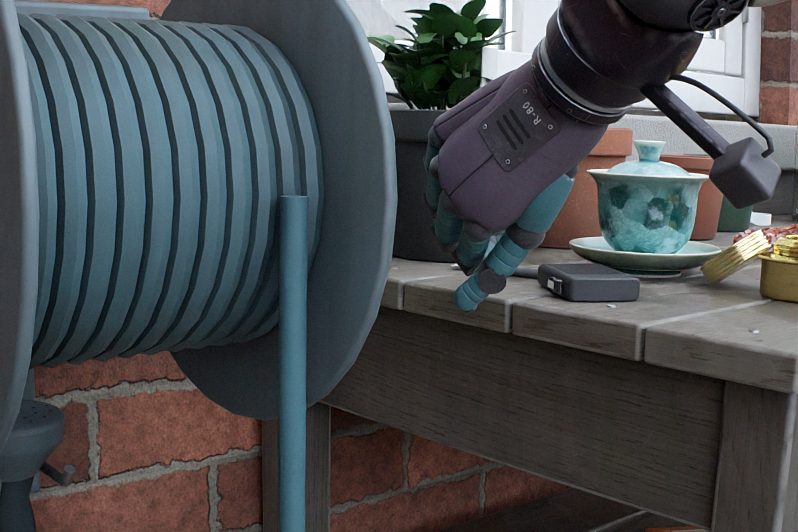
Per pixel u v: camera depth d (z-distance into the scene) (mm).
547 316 648
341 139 576
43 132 481
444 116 608
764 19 1515
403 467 1067
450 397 752
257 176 560
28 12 742
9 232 436
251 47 594
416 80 845
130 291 528
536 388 690
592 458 658
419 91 846
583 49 518
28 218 423
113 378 842
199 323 585
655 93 517
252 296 586
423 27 862
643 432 627
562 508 1114
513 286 731
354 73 564
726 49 1467
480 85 837
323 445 917
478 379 730
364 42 561
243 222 555
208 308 577
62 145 487
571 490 1171
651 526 1060
